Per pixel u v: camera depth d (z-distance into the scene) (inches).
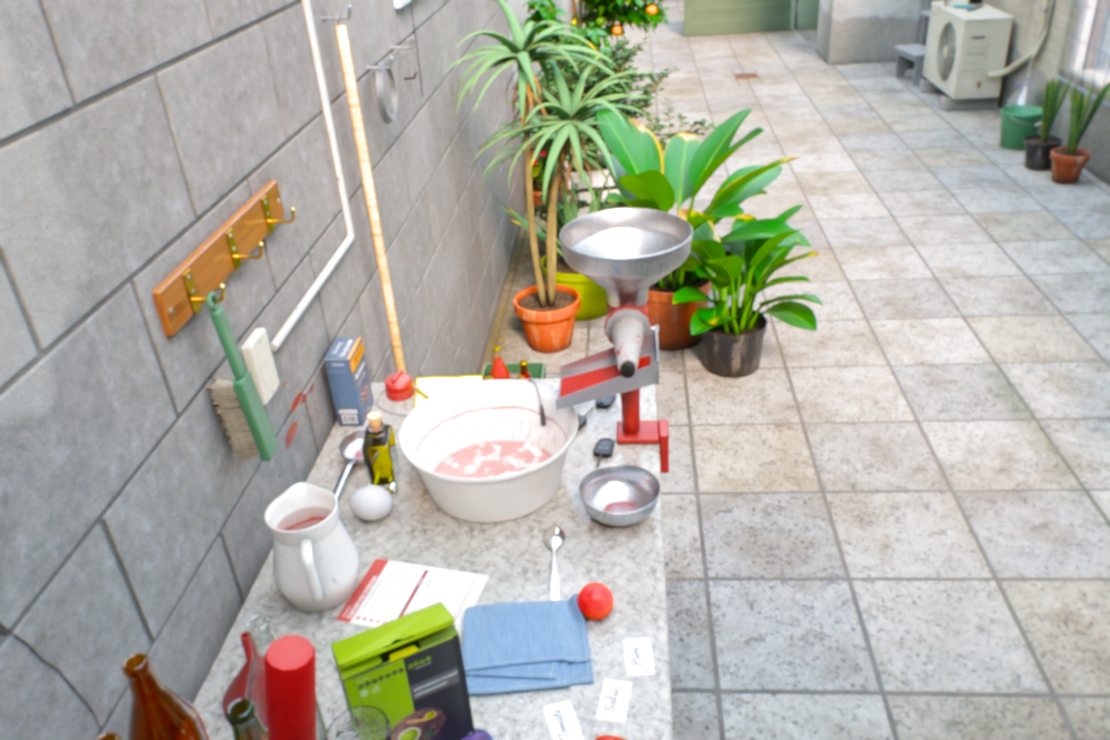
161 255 49.75
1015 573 99.48
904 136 240.35
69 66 41.89
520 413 71.05
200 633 52.98
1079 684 86.32
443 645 44.71
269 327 63.84
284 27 67.81
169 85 50.82
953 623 93.91
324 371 74.68
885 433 124.04
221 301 51.93
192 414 52.61
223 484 56.28
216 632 54.97
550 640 53.29
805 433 125.48
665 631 54.08
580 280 154.74
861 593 98.47
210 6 55.96
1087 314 149.02
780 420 128.55
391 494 67.67
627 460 69.31
